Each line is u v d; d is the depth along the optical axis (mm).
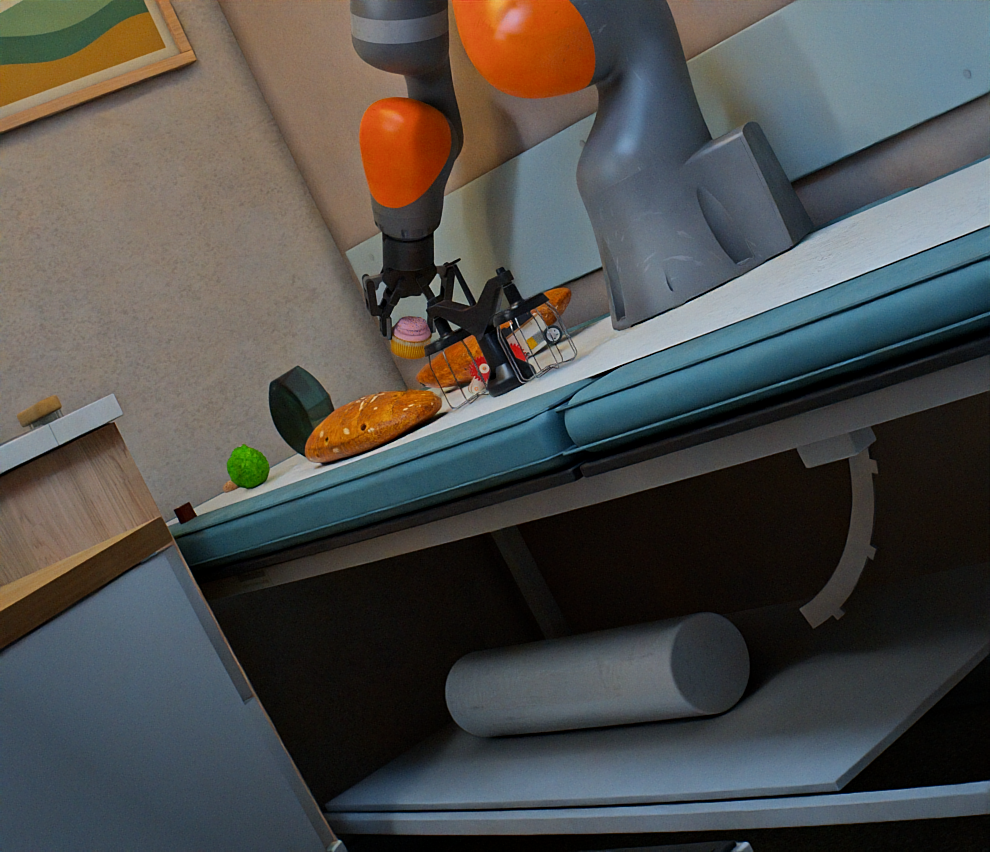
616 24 2104
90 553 1203
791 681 2056
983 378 1353
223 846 1127
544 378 1975
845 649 2077
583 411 1639
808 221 2156
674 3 2351
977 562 2289
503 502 1848
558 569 2943
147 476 2743
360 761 2786
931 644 1937
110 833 1033
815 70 2205
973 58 2034
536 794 2080
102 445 2198
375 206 2581
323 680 2799
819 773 1712
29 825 972
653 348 1710
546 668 2234
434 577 2981
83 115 2880
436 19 2472
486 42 2091
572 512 2864
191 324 2875
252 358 2920
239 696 1234
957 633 1929
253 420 2884
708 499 2622
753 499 2554
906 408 1418
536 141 2630
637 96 2113
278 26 2994
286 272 3010
